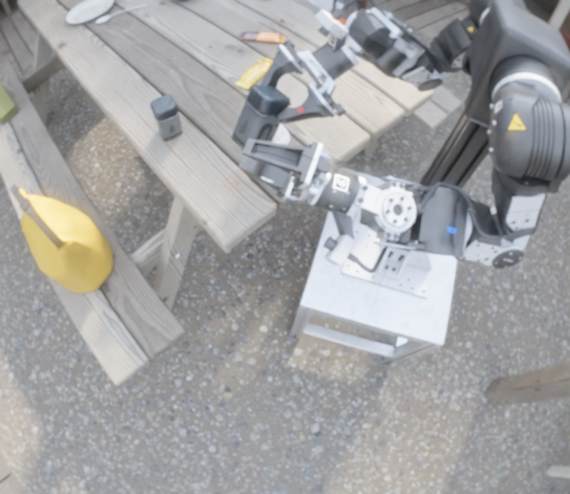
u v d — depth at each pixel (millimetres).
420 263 1005
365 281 1020
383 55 551
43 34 1081
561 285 1531
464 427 1288
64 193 1131
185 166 830
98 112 1848
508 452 1231
